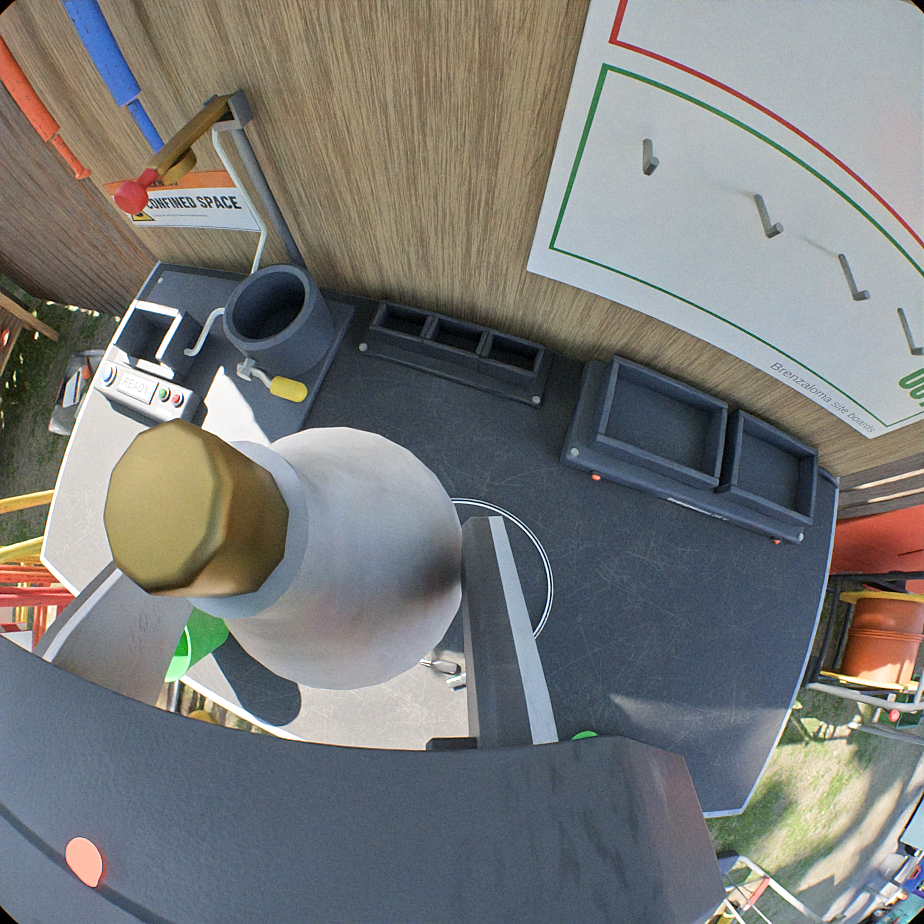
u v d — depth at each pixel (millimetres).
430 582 88
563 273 311
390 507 83
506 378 422
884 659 685
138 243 702
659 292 286
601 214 236
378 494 83
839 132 89
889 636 701
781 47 67
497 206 268
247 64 157
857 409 278
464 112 191
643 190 201
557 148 195
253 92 184
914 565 906
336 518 69
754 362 309
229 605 51
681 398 401
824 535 411
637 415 406
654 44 104
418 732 361
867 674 720
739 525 403
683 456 398
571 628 388
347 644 75
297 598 59
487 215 281
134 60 123
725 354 328
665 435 402
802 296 211
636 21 95
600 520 412
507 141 206
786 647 379
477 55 147
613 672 378
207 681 361
